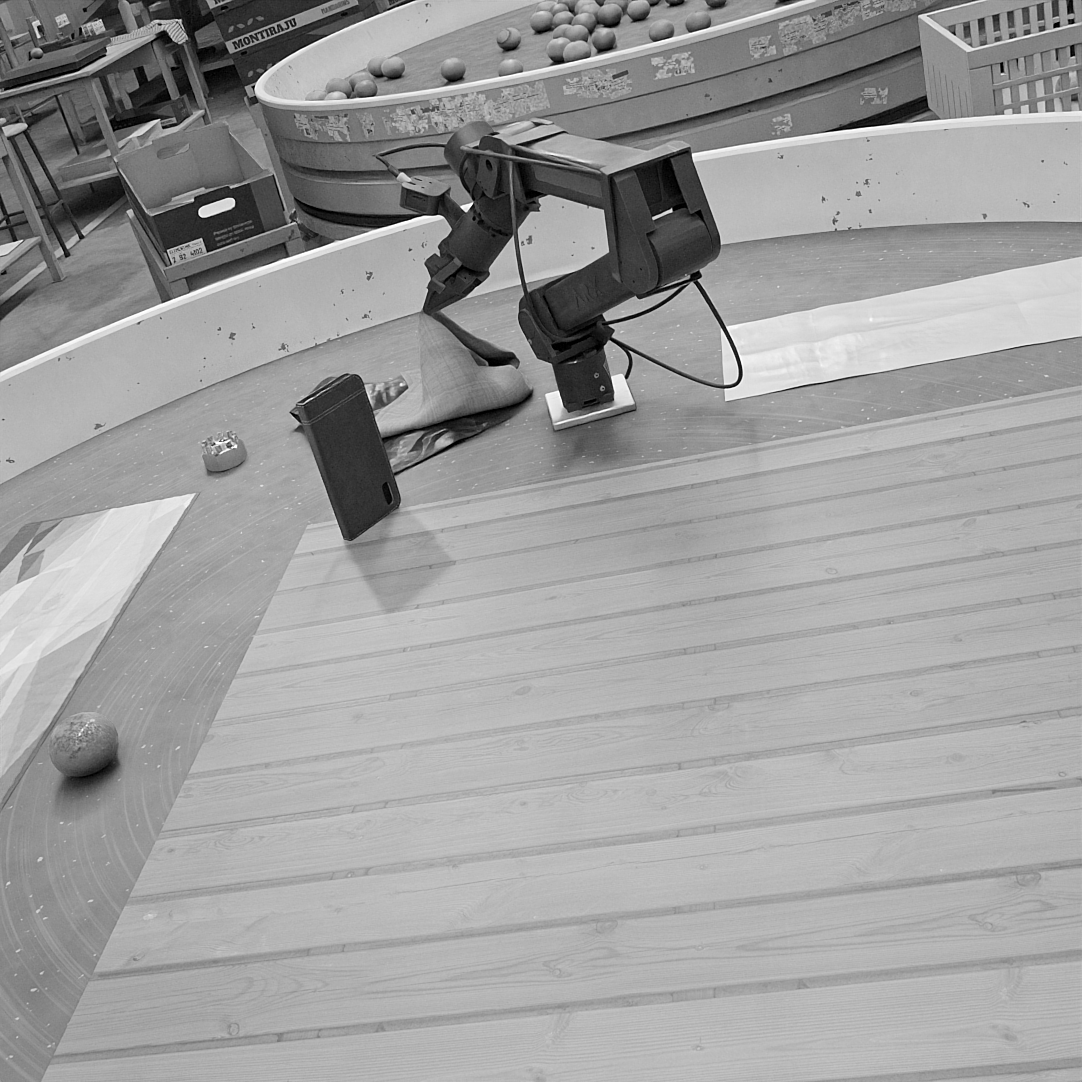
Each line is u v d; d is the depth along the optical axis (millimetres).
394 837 1019
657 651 1144
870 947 822
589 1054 804
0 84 7220
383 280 2072
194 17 11408
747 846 920
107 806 1149
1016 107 2145
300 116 3314
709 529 1296
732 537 1273
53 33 16460
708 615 1171
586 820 983
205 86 10422
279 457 1718
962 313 1576
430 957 904
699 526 1306
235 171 3716
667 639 1155
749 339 1672
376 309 2078
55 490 1812
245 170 3642
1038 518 1176
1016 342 1482
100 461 1865
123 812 1136
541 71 2878
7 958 1012
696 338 1718
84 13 9681
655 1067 785
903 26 2912
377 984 894
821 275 1800
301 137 3363
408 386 1762
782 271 1849
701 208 1321
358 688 1208
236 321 2035
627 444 1504
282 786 1109
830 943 832
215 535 1564
